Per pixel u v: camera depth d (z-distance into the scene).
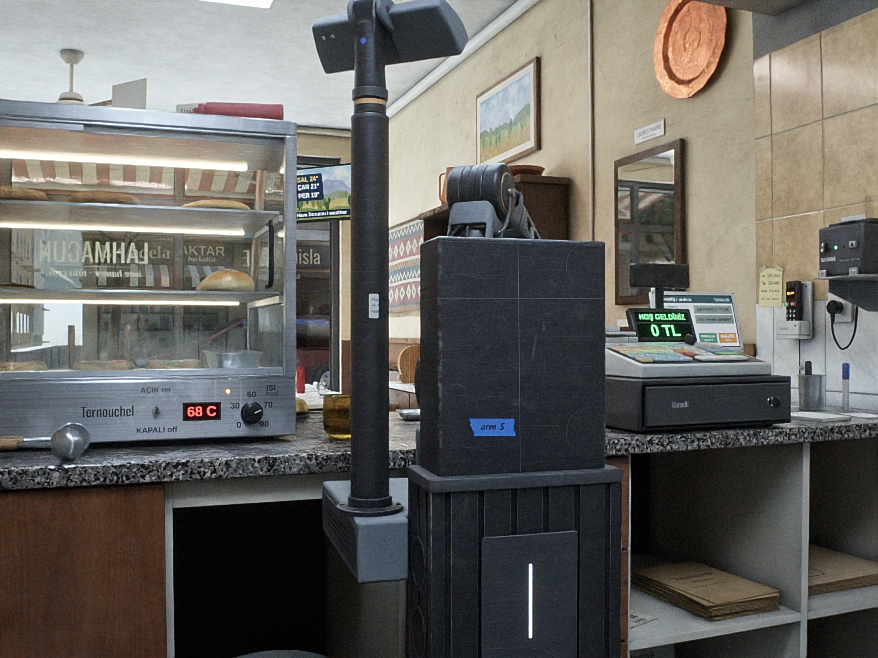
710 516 2.190
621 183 3.372
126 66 5.185
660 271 2.154
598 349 1.076
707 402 1.775
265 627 2.057
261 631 2.053
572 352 1.066
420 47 1.164
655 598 2.013
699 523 2.232
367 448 1.116
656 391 1.730
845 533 2.312
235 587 2.032
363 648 1.778
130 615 1.366
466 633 1.010
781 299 2.575
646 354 1.846
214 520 2.015
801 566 1.888
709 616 1.847
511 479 1.025
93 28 4.517
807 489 1.893
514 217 1.438
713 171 2.880
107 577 1.354
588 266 1.073
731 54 2.786
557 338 1.061
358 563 1.067
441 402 1.019
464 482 1.008
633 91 3.332
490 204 1.332
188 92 5.776
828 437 1.871
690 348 1.957
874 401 2.248
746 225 2.727
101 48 4.843
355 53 1.132
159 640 1.381
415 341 5.760
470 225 1.336
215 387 1.575
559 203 3.781
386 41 1.151
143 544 1.374
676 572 2.087
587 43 3.660
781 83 2.570
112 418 1.510
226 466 1.408
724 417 1.791
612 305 3.482
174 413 1.548
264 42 4.787
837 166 2.366
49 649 1.321
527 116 4.150
